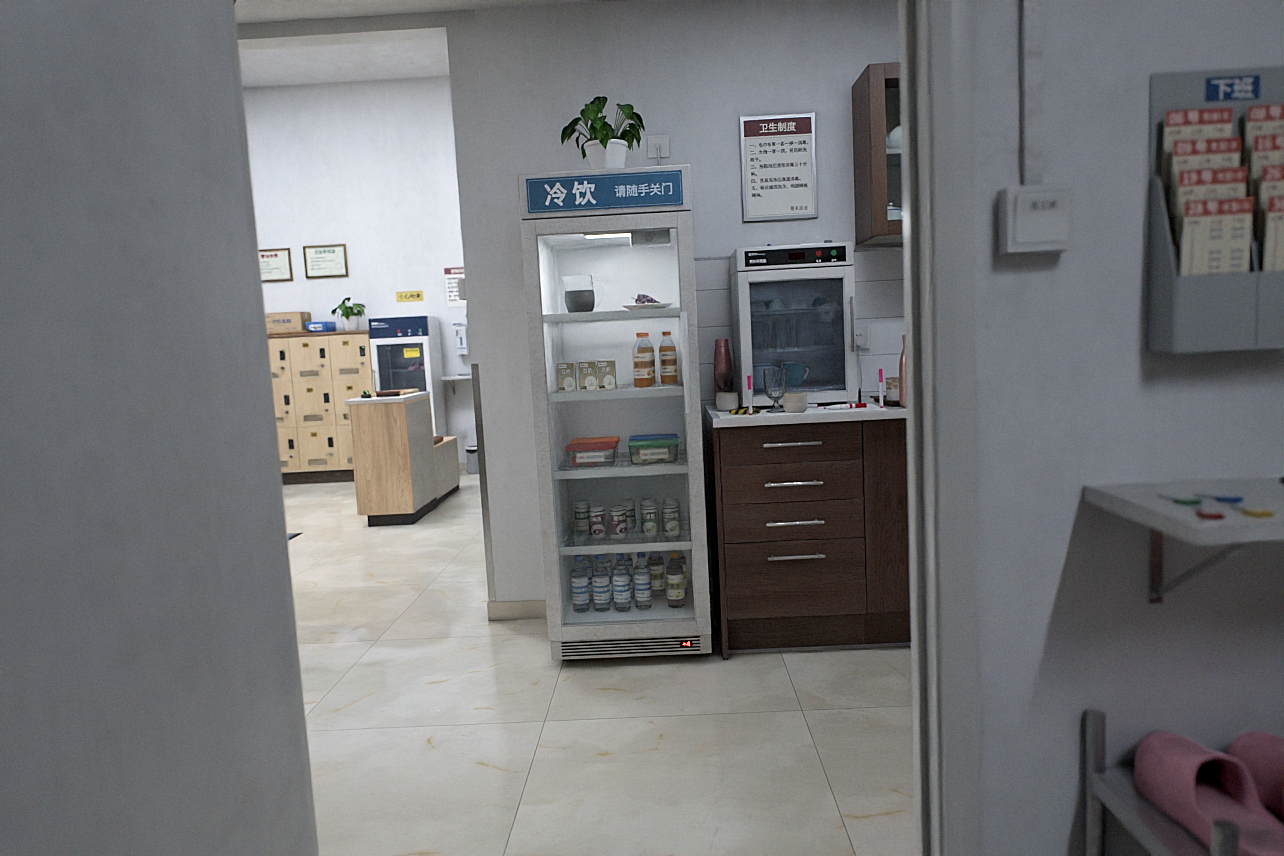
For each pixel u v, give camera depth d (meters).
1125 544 1.174
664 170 2.838
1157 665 1.192
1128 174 1.120
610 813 2.108
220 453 1.027
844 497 2.981
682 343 2.839
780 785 2.196
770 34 3.354
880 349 3.472
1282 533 0.915
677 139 3.404
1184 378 1.148
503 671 3.058
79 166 0.778
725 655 3.051
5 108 0.684
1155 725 1.201
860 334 3.466
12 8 0.700
